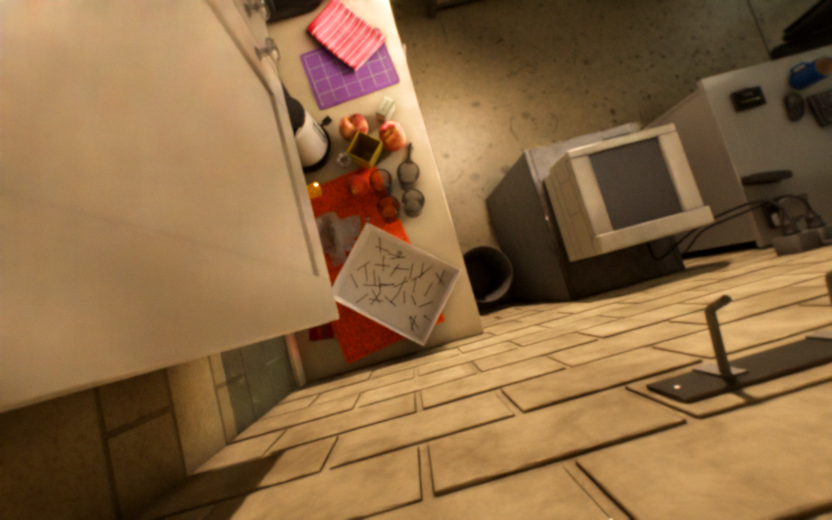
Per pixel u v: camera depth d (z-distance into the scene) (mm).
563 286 1398
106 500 417
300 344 1156
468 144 2166
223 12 421
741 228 1429
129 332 157
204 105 317
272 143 513
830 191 1374
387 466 395
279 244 421
